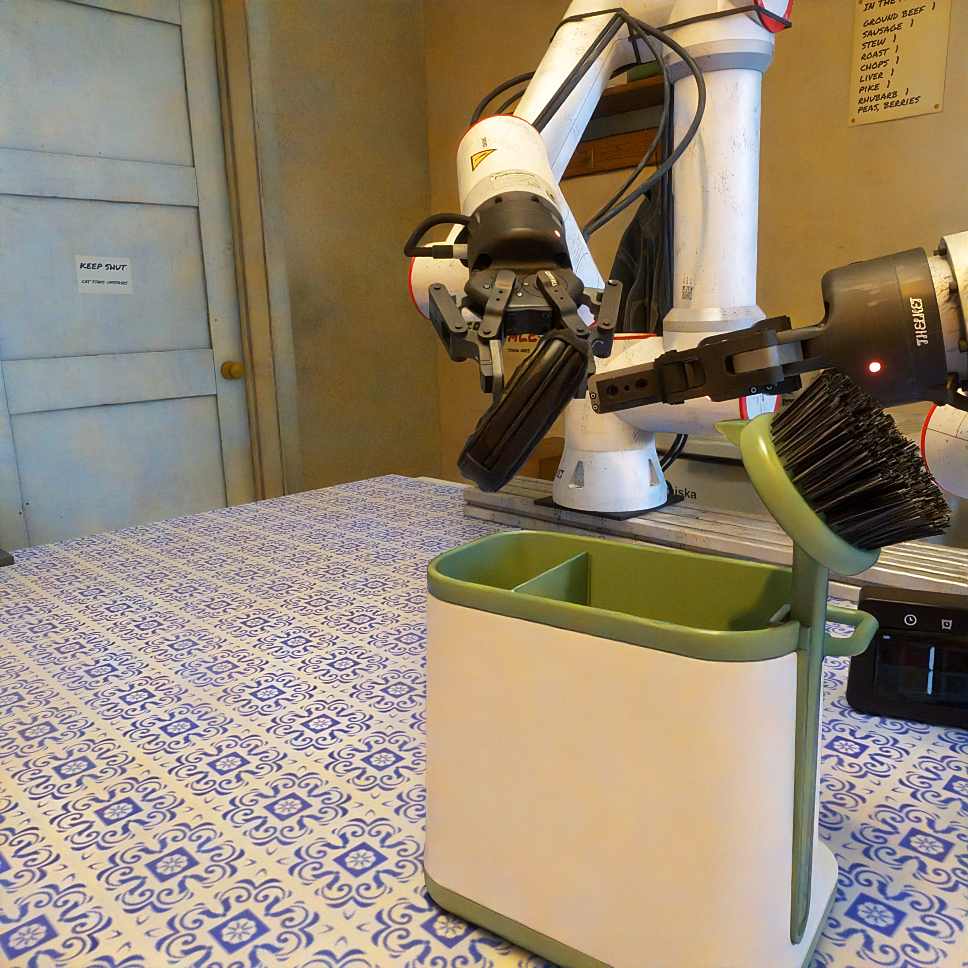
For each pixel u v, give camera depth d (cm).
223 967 39.0
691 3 84.4
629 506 102.8
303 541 110.7
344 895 43.6
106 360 236.3
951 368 39.4
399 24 273.4
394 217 282.3
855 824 48.2
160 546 110.2
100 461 239.9
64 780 55.1
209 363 258.3
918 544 88.0
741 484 164.2
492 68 262.7
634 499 102.8
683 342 93.2
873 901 42.1
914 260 39.2
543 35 246.9
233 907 42.9
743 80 86.1
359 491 140.1
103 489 241.6
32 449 226.7
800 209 202.8
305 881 44.7
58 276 225.6
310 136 255.8
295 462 265.5
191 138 245.6
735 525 98.1
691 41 85.2
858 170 192.0
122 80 230.5
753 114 87.7
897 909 41.5
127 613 85.7
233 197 253.8
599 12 89.2
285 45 246.0
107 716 63.8
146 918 42.3
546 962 38.7
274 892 43.9
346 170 266.5
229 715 63.4
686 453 171.7
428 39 279.9
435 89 281.6
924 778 52.6
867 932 40.0
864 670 60.6
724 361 39.6
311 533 114.5
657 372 43.1
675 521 99.8
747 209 89.6
